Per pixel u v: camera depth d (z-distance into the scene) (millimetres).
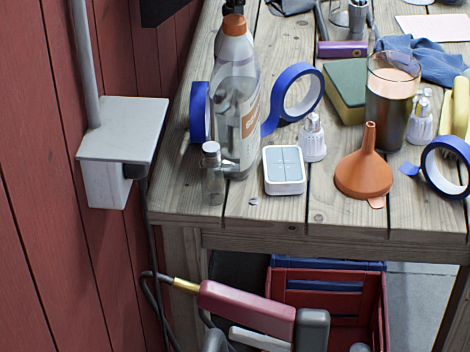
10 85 589
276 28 1452
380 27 1455
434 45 1348
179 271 1206
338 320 1941
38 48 647
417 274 2106
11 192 609
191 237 1148
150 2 969
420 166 1097
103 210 917
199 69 1346
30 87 636
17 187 622
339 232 1059
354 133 1202
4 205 595
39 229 685
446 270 2111
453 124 1116
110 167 804
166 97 1285
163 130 1279
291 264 1853
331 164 1145
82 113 800
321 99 1272
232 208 1077
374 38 1398
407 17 1478
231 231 1145
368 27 1455
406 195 1090
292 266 1858
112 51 904
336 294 1868
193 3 1498
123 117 829
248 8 1514
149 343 1266
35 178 666
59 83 715
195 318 1288
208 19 1483
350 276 1816
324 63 1276
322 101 1267
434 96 1278
